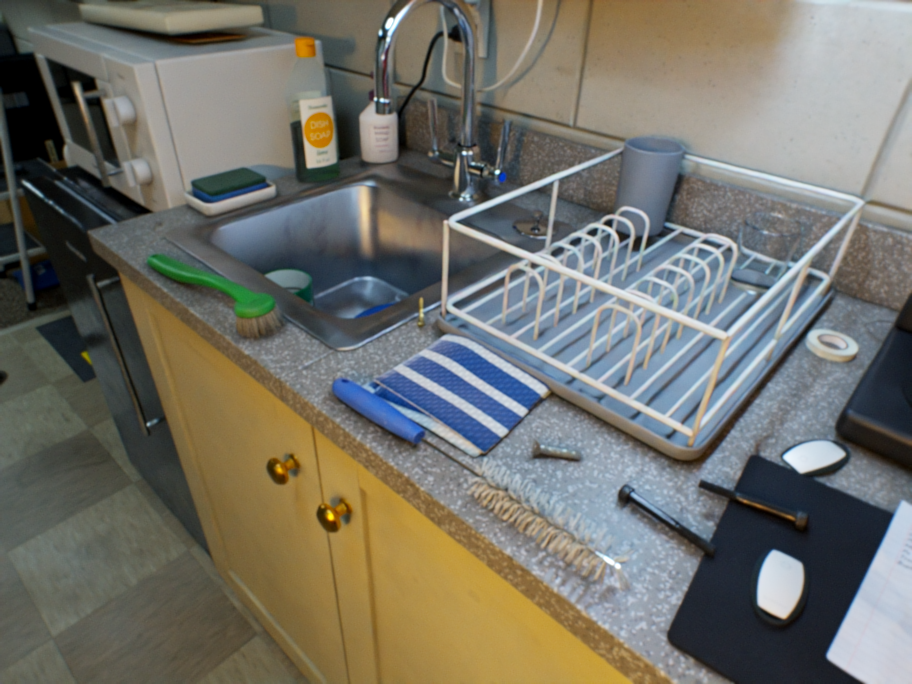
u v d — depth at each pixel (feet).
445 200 3.119
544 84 3.064
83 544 4.838
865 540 1.441
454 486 1.561
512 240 2.749
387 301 3.374
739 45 2.396
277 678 4.030
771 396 1.896
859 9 2.100
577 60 2.889
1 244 7.481
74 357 6.856
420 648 2.279
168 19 3.020
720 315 2.092
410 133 3.785
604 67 2.812
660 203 2.523
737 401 1.843
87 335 4.371
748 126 2.493
